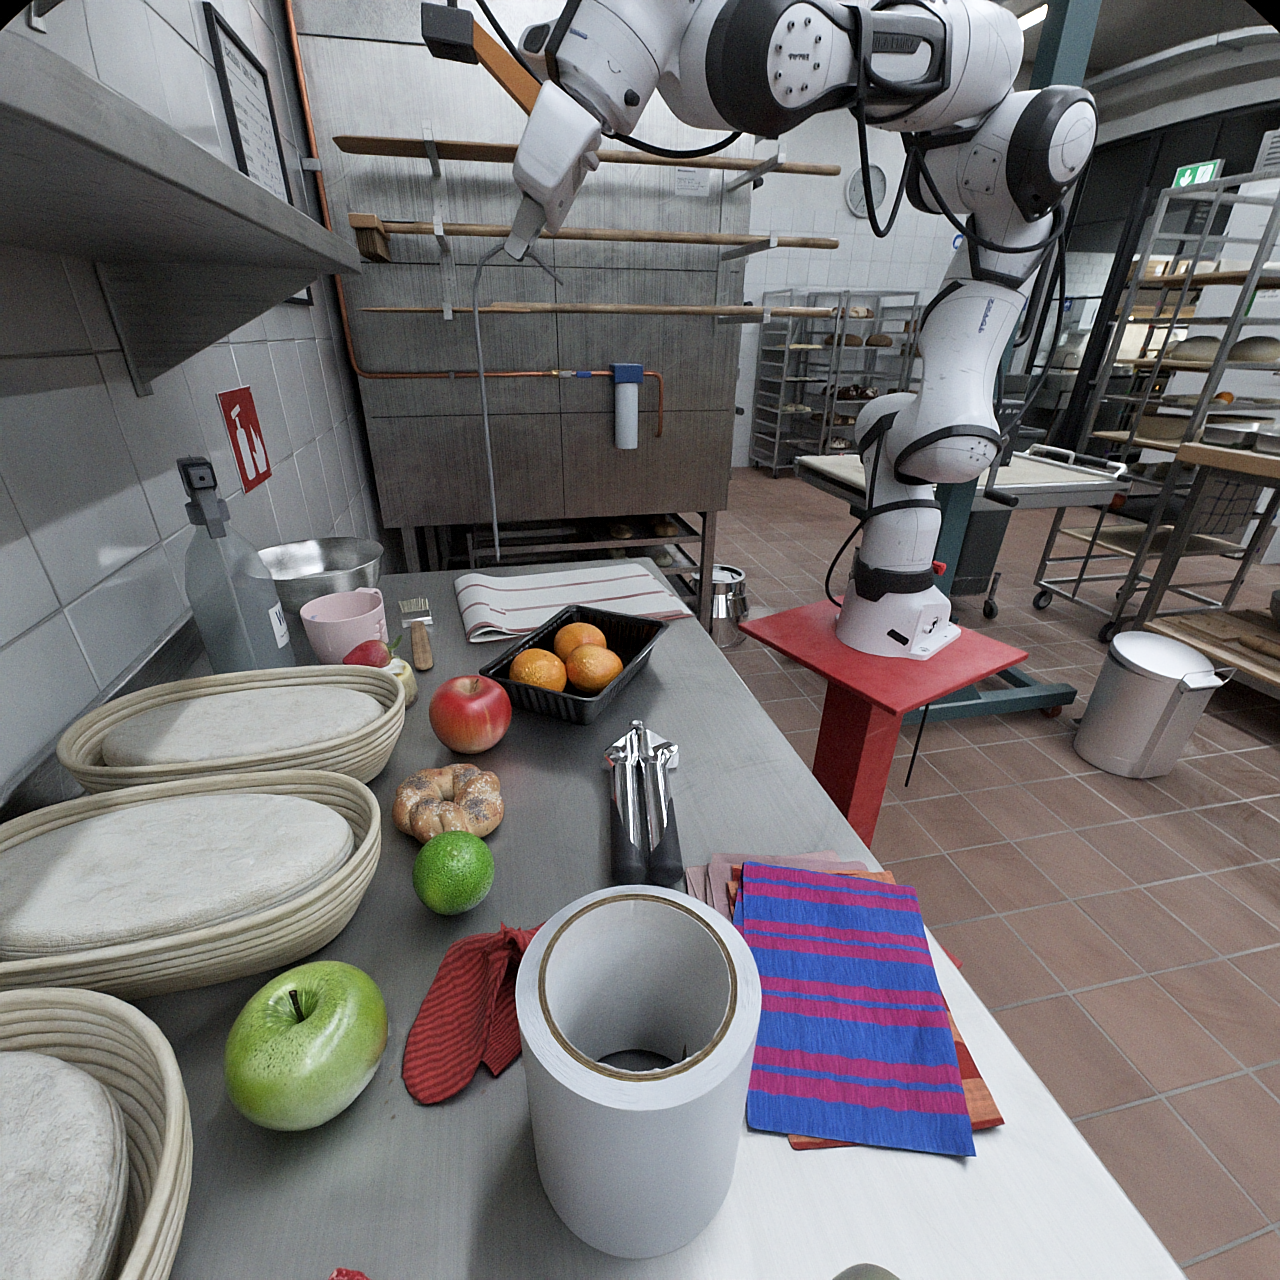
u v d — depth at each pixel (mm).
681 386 2024
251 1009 309
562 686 664
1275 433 2057
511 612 879
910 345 5822
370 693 601
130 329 691
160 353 707
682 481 2171
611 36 515
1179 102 4852
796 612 1173
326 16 1464
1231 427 2220
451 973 375
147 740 498
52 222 409
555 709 640
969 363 825
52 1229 214
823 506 4977
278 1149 309
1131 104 5210
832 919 412
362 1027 311
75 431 599
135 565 677
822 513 4789
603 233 1612
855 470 2073
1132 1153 1070
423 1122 320
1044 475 2041
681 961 305
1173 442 2529
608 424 2031
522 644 708
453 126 1605
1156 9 4283
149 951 326
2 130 211
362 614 760
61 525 568
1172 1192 1021
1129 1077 1179
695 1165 246
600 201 1747
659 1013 332
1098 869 1635
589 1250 276
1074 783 1948
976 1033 363
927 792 1903
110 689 601
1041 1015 1284
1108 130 5422
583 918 287
